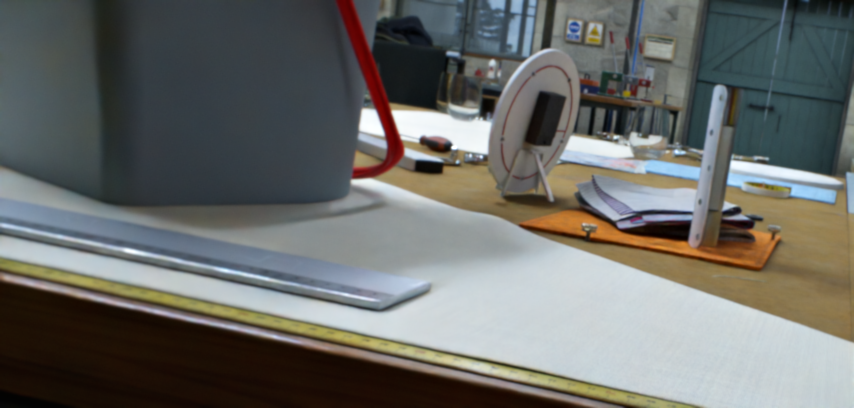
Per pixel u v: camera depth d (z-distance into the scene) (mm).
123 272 531
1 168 790
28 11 726
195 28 716
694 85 10664
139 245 573
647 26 10337
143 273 535
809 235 1197
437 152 1532
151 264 558
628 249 877
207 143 751
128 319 477
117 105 691
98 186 713
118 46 679
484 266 696
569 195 1225
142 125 704
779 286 808
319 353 457
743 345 582
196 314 480
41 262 526
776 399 481
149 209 717
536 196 1162
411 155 1243
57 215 621
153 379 480
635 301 656
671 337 571
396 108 2632
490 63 10580
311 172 842
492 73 10602
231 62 748
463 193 1086
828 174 10585
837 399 499
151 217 689
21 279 493
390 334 491
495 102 10100
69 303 483
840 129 10407
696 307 669
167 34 700
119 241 575
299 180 833
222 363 470
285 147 811
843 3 10245
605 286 692
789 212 1447
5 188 713
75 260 541
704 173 905
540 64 1079
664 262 837
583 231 917
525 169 1143
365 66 842
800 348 596
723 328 618
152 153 716
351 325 497
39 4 715
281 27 775
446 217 886
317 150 841
